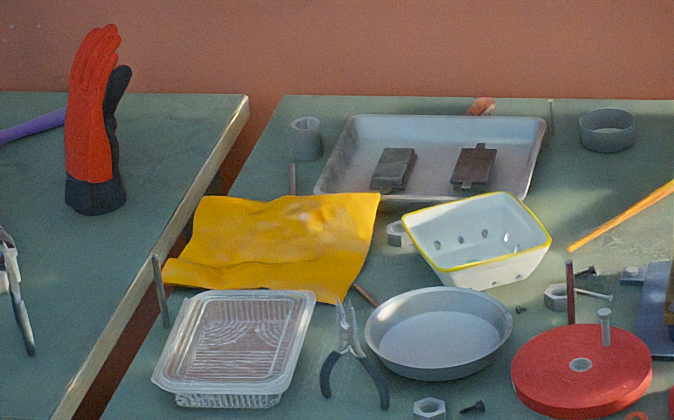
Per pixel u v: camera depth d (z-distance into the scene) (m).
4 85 2.608
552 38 2.372
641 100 2.368
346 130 2.314
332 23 2.436
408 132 2.334
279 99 2.514
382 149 2.321
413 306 1.955
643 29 2.336
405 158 2.257
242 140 2.562
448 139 2.321
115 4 2.499
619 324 1.930
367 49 2.443
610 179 2.198
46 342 2.015
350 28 2.433
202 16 2.476
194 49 2.505
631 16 2.330
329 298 2.020
